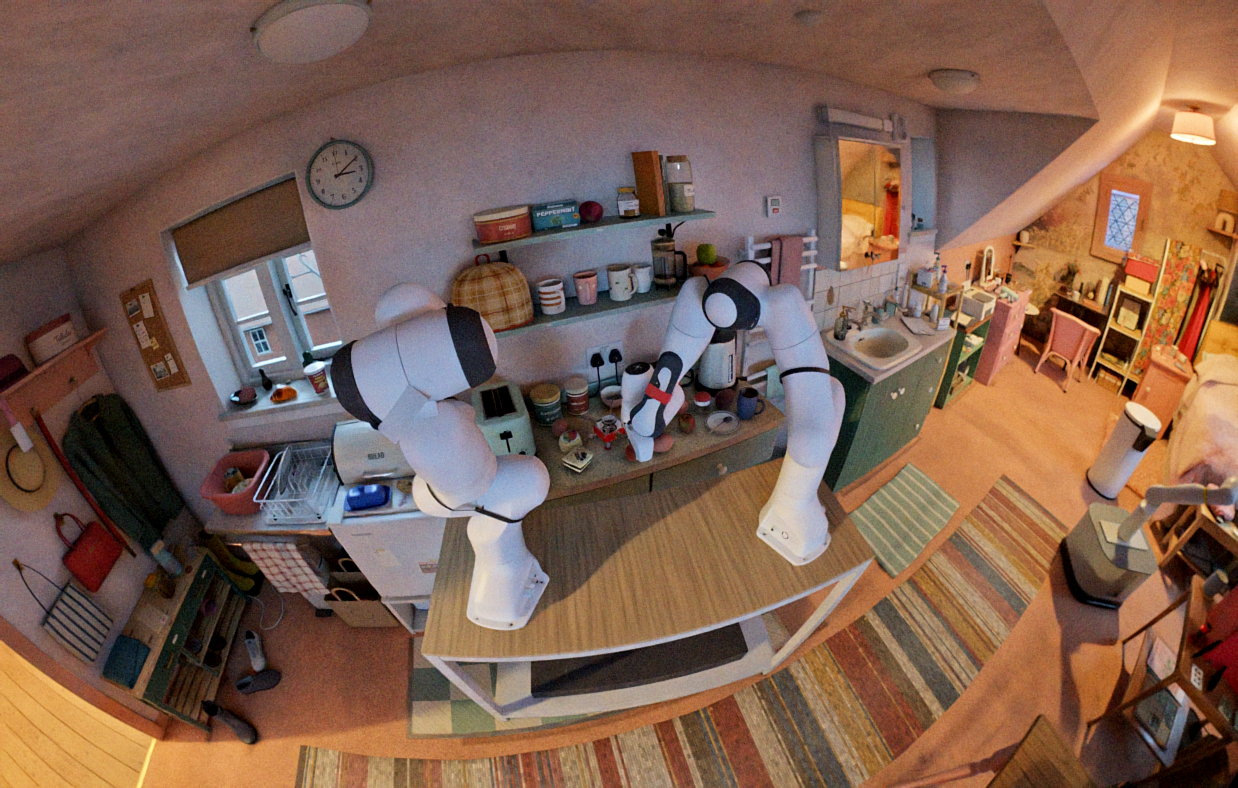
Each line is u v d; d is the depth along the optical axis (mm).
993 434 1195
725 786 532
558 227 1218
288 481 1384
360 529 1127
